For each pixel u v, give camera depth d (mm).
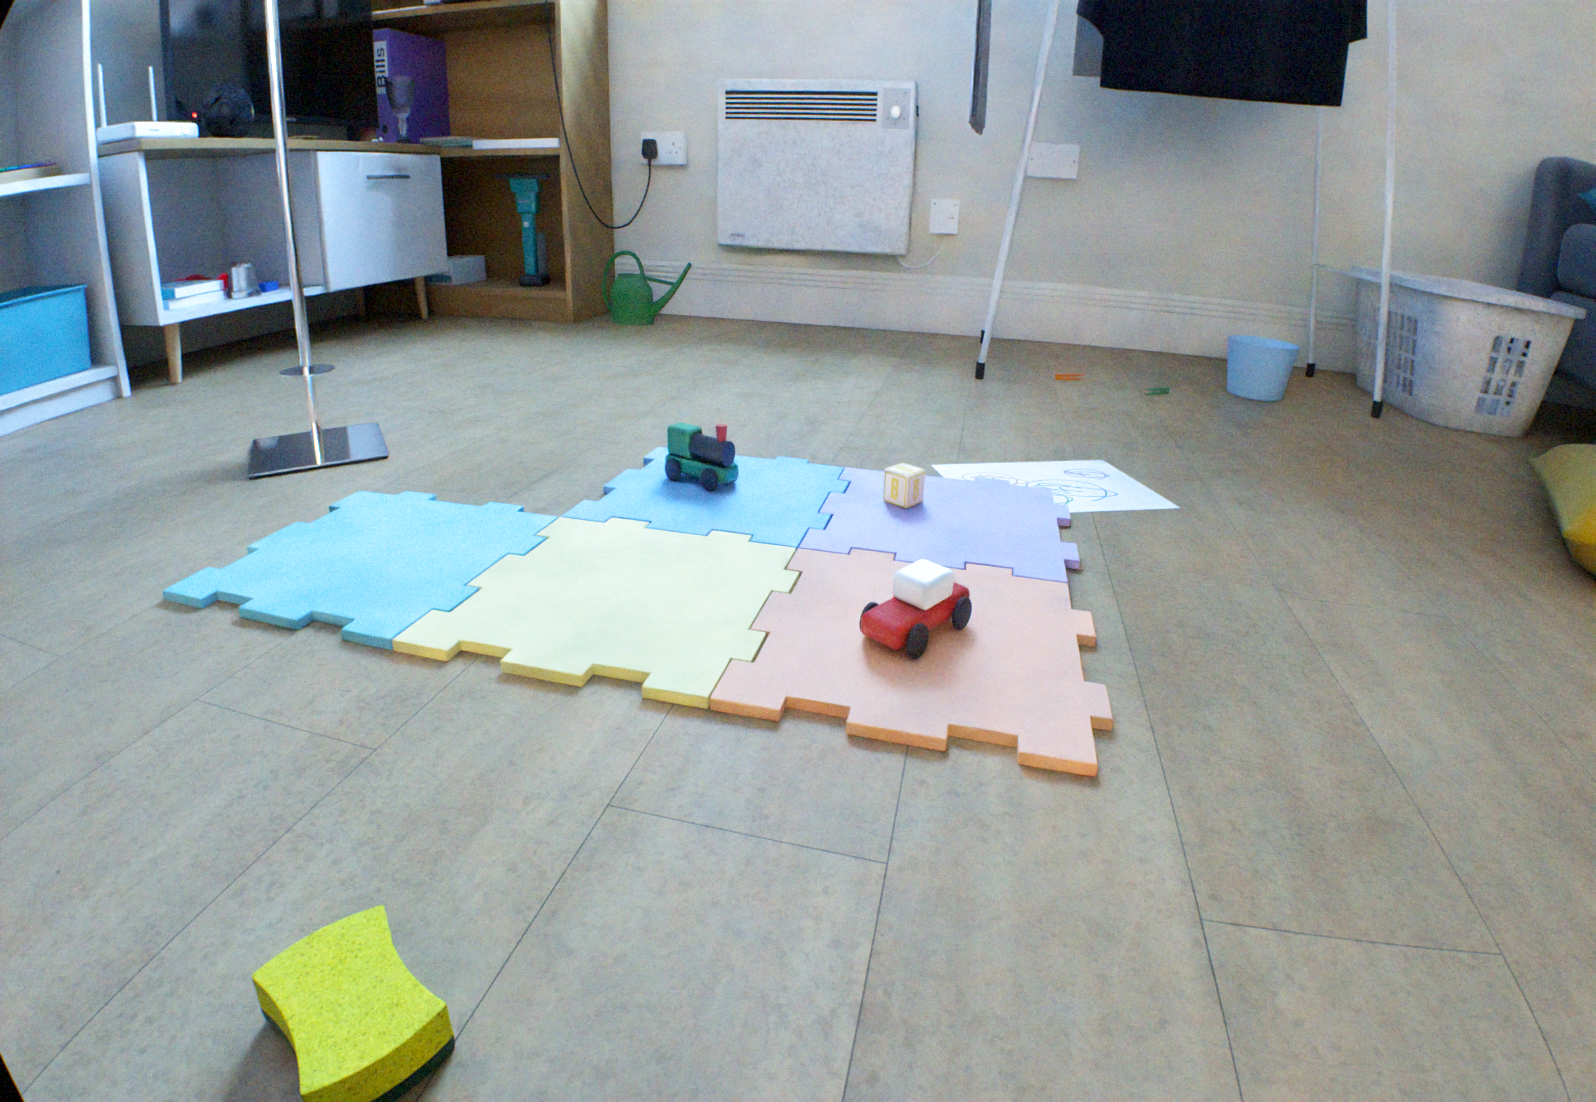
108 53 1593
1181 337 2293
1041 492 1097
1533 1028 366
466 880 462
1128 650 736
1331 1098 348
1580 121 1855
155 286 1493
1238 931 443
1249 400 1767
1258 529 1032
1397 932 437
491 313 2455
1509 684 689
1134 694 669
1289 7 1481
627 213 2576
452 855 479
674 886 467
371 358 1854
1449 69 1923
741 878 475
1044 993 408
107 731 555
